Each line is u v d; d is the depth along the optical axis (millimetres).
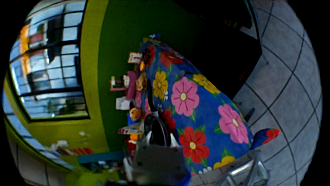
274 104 432
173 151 144
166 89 391
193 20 687
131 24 555
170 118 380
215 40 447
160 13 562
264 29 357
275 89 416
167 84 383
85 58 569
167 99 389
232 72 402
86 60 585
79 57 569
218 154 208
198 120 267
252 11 104
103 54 629
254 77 578
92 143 1461
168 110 388
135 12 493
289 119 291
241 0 89
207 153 238
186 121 308
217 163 207
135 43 687
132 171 99
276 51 335
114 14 442
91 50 554
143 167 106
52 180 1159
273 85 430
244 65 342
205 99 245
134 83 654
